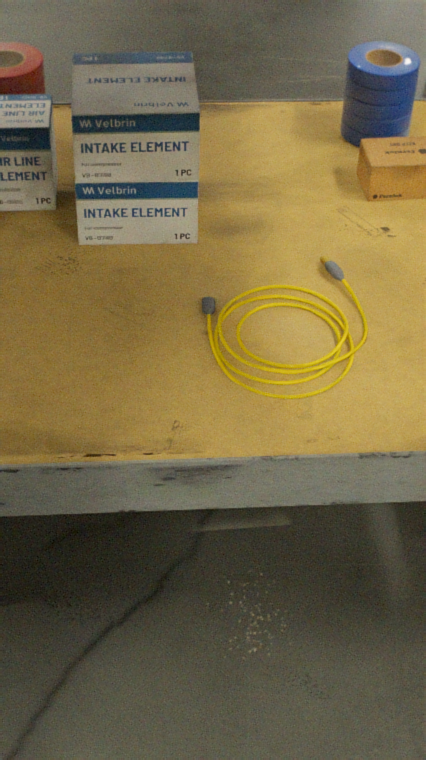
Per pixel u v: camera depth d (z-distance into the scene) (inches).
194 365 42.39
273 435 39.95
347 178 51.46
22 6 81.80
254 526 48.30
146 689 42.60
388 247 47.87
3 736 41.06
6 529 47.83
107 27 79.82
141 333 43.59
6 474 38.72
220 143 53.25
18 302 44.70
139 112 43.61
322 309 44.72
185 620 44.84
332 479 40.01
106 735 41.21
